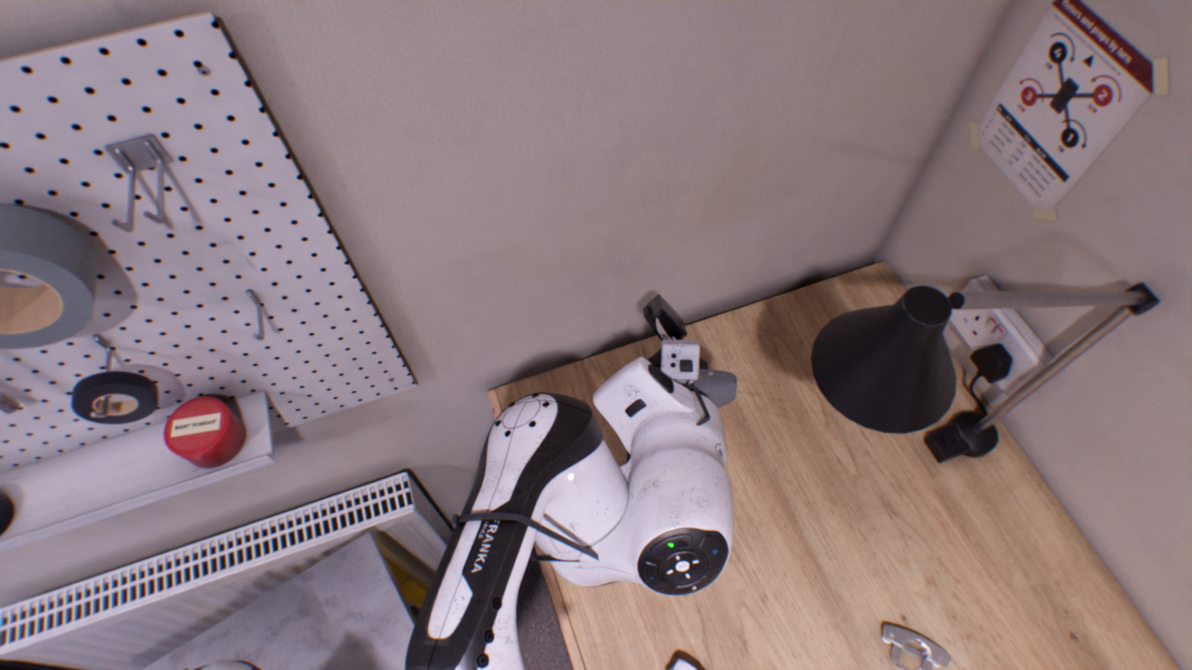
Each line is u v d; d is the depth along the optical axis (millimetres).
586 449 544
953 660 849
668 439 595
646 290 1019
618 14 616
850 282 1141
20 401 726
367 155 648
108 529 1052
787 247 1057
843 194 988
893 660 844
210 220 620
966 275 986
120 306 667
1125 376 786
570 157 742
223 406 796
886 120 879
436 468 1280
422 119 637
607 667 857
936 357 538
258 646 987
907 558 913
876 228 1104
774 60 727
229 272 679
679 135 772
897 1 718
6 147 504
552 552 578
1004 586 891
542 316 980
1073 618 869
